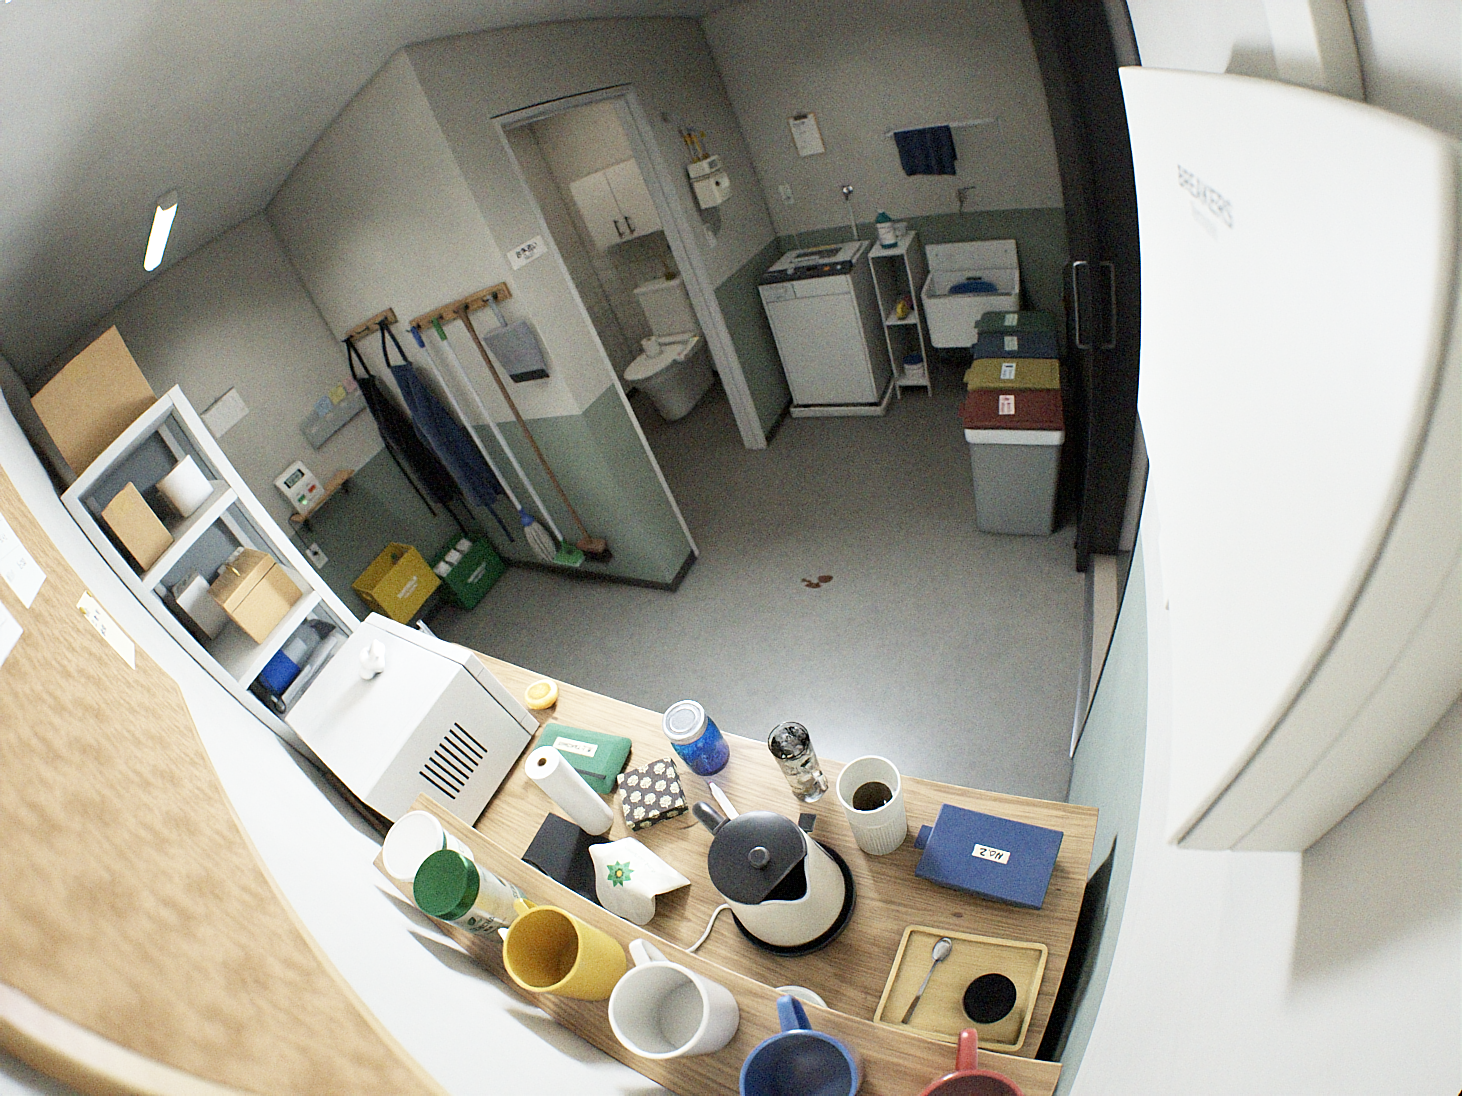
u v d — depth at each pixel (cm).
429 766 90.4
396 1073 14.2
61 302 95.0
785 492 289.1
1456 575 5.5
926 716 174.2
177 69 52.5
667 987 40.5
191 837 20.7
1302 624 11.1
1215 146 14.1
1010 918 58.9
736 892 56.8
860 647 204.6
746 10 224.5
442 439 240.0
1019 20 170.9
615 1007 34.8
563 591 290.8
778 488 293.6
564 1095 23.9
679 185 240.5
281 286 217.1
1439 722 7.3
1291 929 13.2
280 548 109.2
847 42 219.2
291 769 82.0
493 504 284.8
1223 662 18.3
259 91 88.5
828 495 275.7
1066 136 114.5
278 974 15.5
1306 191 8.0
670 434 378.0
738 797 88.8
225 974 12.1
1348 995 6.1
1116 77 87.5
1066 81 89.7
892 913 66.1
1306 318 10.2
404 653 104.9
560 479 240.6
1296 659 11.2
